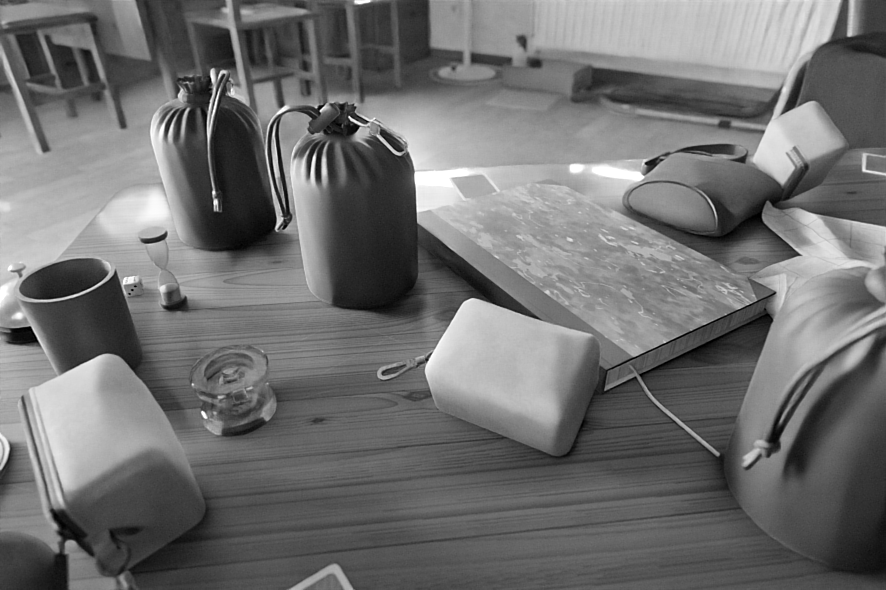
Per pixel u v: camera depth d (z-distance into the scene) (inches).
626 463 16.39
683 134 96.60
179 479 13.42
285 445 17.01
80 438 12.80
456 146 92.22
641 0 112.95
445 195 32.09
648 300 21.43
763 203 29.14
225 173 24.99
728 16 106.35
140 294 23.79
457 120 103.84
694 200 27.54
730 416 17.89
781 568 13.74
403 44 139.31
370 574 13.67
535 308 21.04
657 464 16.35
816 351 12.05
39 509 15.22
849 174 34.33
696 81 118.45
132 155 89.57
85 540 12.44
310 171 20.23
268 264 25.85
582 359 15.76
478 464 16.39
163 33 95.11
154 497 12.89
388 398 18.64
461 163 85.90
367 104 112.96
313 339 21.26
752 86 113.69
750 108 109.19
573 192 29.78
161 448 12.87
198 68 97.06
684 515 14.96
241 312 22.73
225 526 14.77
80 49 110.34
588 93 114.06
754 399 14.19
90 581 13.56
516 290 22.05
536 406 15.13
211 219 25.82
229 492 15.64
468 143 93.40
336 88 123.54
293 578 13.60
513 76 122.24
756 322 21.99
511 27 135.07
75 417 13.23
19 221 70.35
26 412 13.74
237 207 25.95
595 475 16.04
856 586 13.36
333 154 20.10
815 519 13.15
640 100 110.30
